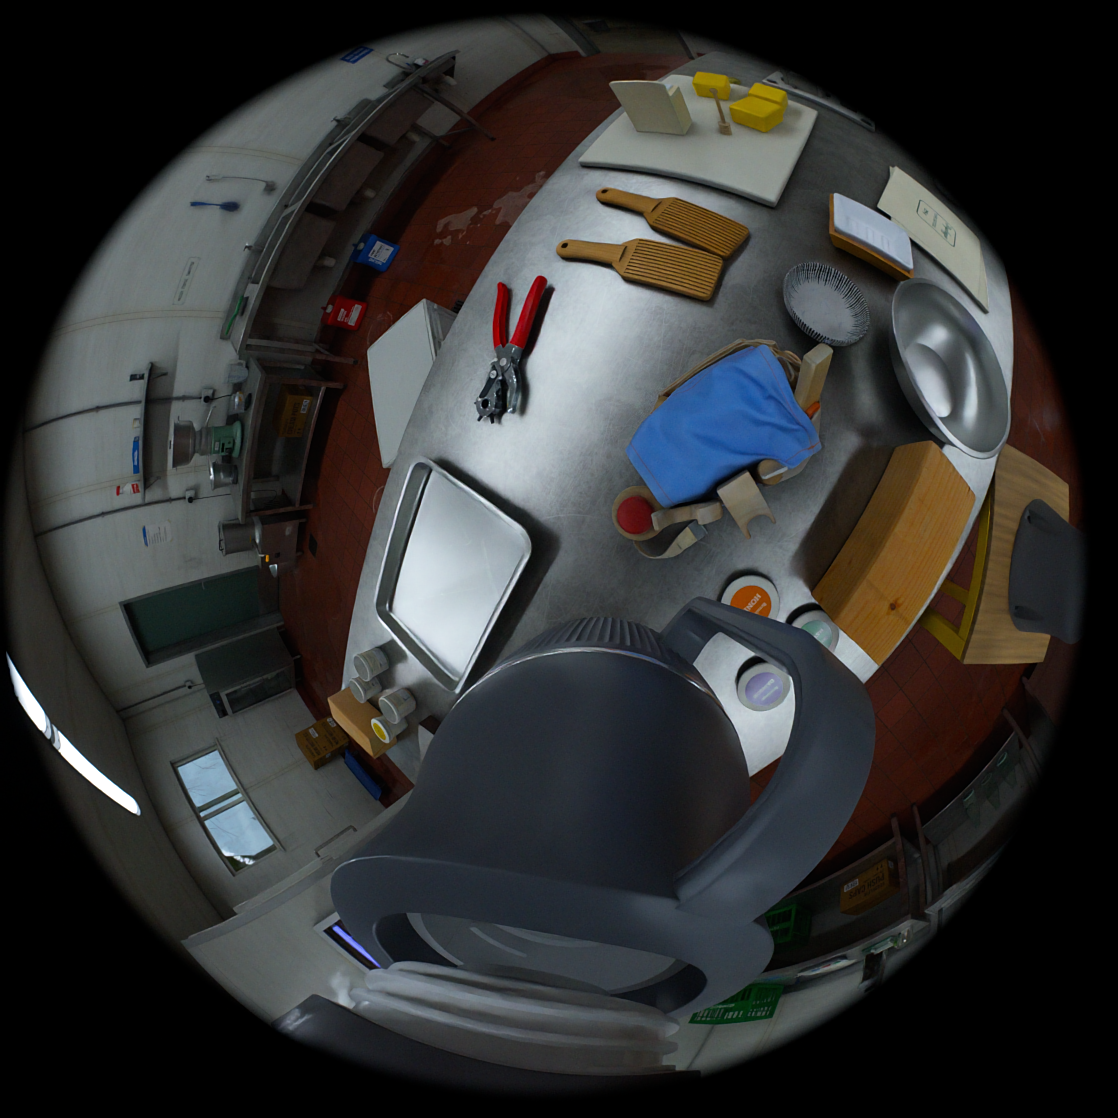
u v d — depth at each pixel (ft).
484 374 1.492
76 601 2.333
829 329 0.748
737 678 1.198
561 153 3.028
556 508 1.452
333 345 6.644
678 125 0.534
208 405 4.814
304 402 6.132
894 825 2.122
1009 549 0.489
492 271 1.350
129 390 2.497
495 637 1.757
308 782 8.882
